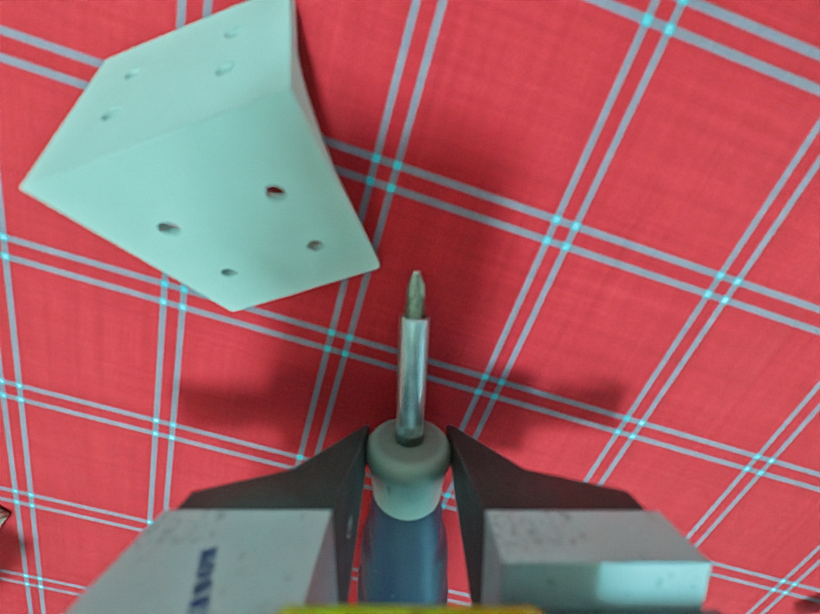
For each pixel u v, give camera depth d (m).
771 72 0.088
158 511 0.148
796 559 0.151
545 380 0.122
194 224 0.075
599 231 0.103
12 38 0.089
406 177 0.099
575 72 0.089
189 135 0.057
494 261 0.107
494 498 0.069
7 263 0.110
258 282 0.099
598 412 0.126
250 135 0.059
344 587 0.074
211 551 0.054
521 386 0.123
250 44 0.067
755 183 0.098
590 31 0.086
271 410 0.128
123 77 0.077
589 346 0.117
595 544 0.055
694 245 0.104
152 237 0.076
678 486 0.137
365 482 0.140
